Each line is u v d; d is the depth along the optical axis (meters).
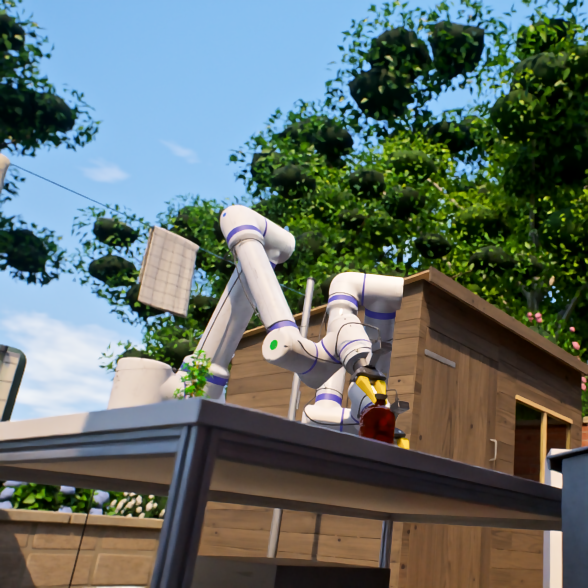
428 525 3.781
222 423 0.867
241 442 0.898
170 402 0.887
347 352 1.806
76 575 3.989
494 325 4.697
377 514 2.896
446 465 1.247
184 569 0.813
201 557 1.749
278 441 0.950
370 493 1.850
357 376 1.755
